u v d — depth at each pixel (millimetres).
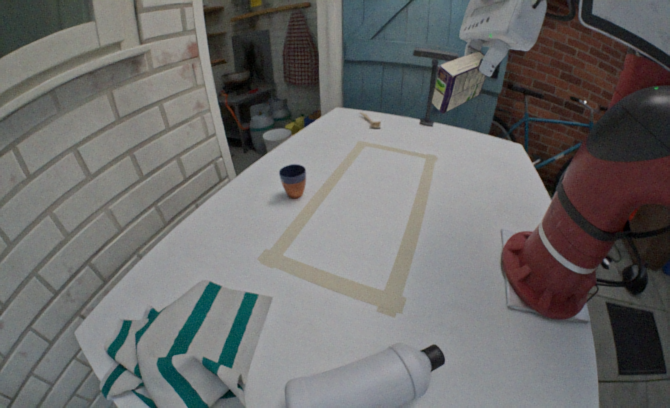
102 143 334
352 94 1304
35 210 216
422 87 1175
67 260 290
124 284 337
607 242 198
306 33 1868
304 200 535
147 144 442
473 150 750
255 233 455
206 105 565
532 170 657
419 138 810
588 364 194
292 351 281
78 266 316
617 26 98
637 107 100
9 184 157
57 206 264
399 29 1009
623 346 596
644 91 92
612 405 394
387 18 972
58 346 243
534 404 182
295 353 279
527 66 1329
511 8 155
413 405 219
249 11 1950
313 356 276
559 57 1141
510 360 242
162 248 415
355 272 384
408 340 289
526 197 537
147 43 347
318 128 881
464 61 254
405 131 860
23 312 175
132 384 194
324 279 373
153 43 358
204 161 619
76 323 300
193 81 502
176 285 351
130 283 341
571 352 221
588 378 177
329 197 542
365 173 621
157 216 511
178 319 277
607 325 741
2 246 146
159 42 370
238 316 316
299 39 1922
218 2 1968
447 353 268
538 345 248
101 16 222
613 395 430
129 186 422
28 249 203
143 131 419
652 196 110
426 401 221
